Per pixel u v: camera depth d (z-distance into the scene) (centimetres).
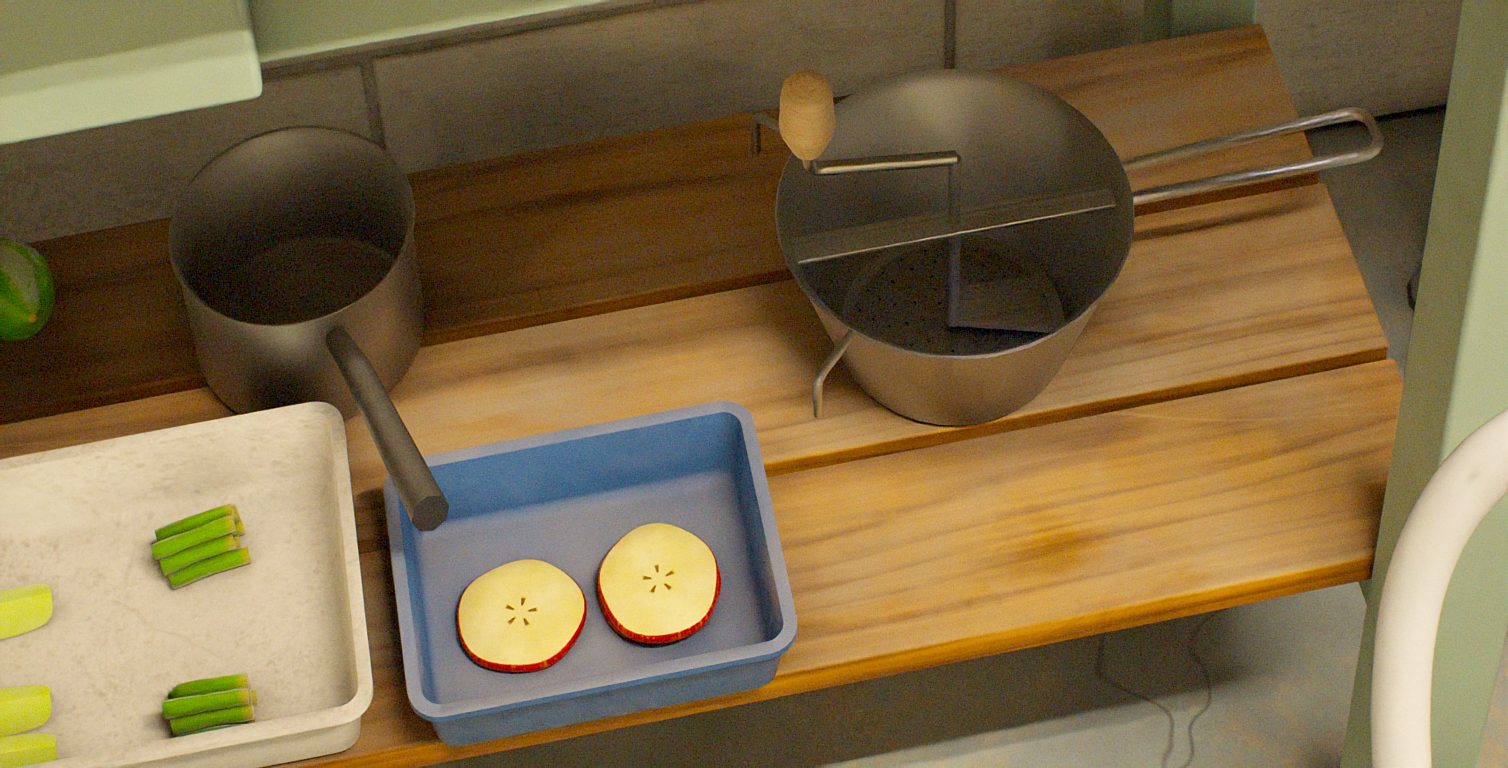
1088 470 171.4
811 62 207.8
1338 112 174.5
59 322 181.8
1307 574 166.7
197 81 119.5
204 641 166.2
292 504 171.9
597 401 176.1
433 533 170.0
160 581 168.9
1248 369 175.5
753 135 178.0
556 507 170.7
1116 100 189.5
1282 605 195.4
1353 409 173.3
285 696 163.7
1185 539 168.1
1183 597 165.9
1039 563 167.5
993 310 177.6
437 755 162.7
